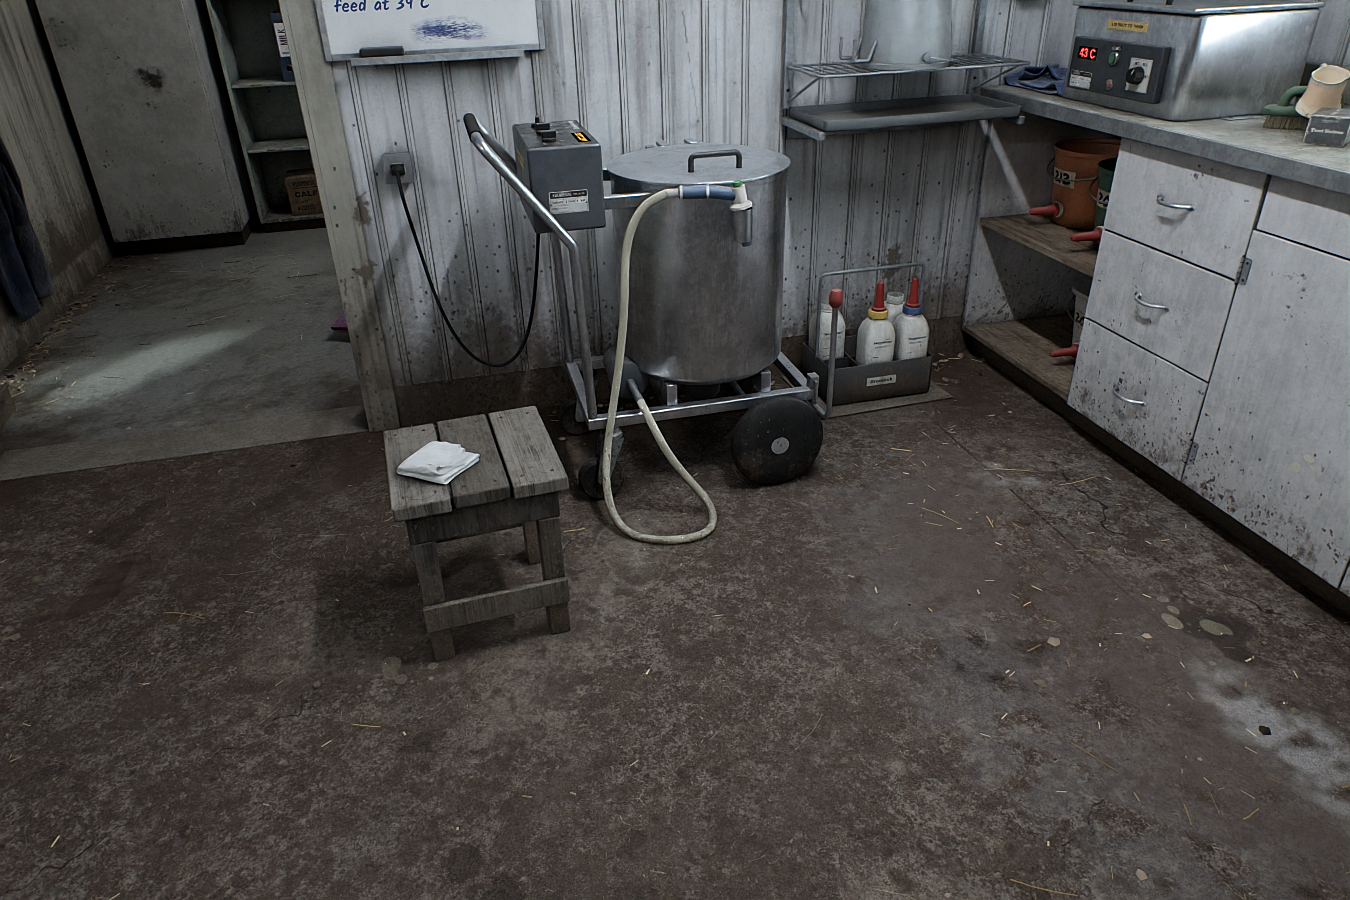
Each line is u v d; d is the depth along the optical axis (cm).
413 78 241.7
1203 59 213.2
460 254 266.3
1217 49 212.9
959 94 280.9
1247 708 173.1
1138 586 206.2
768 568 216.2
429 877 146.6
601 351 291.1
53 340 361.8
